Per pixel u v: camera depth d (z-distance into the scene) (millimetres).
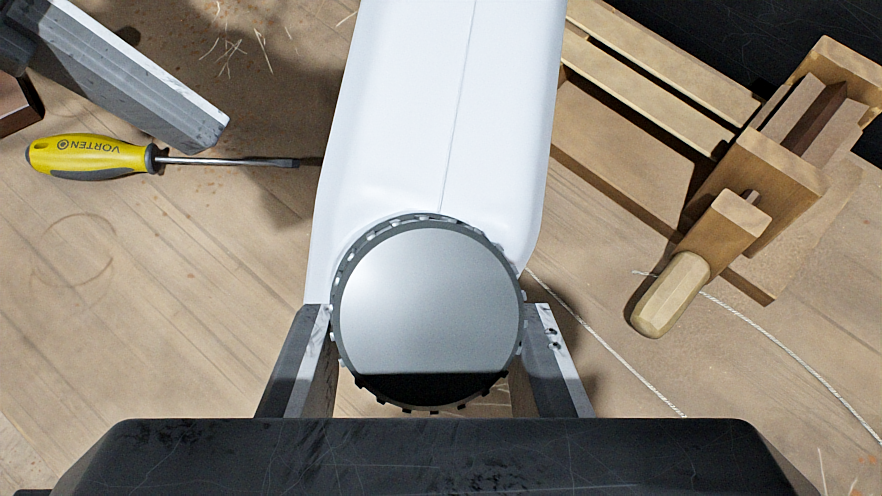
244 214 547
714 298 510
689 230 492
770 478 87
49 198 555
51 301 519
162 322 511
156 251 535
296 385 125
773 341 499
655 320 457
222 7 632
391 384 134
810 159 439
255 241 537
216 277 525
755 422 476
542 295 516
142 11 632
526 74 173
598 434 94
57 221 546
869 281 516
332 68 603
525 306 158
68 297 521
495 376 135
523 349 141
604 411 481
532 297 515
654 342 500
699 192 487
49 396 491
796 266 500
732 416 478
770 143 427
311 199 551
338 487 86
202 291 521
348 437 94
